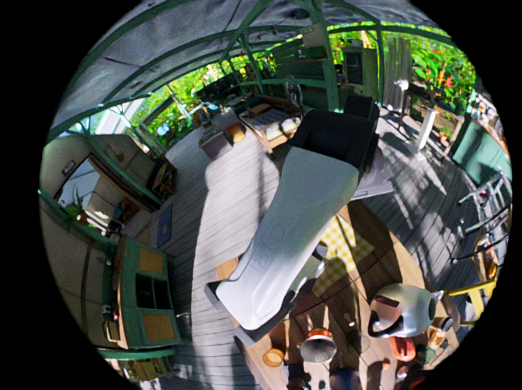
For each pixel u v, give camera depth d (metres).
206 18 0.617
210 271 1.352
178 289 1.294
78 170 0.873
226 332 0.895
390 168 1.365
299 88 1.033
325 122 0.105
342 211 0.575
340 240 0.509
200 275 1.356
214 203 1.955
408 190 1.132
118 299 0.467
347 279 0.415
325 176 0.095
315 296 0.417
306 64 1.092
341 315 0.342
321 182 0.096
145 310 0.658
